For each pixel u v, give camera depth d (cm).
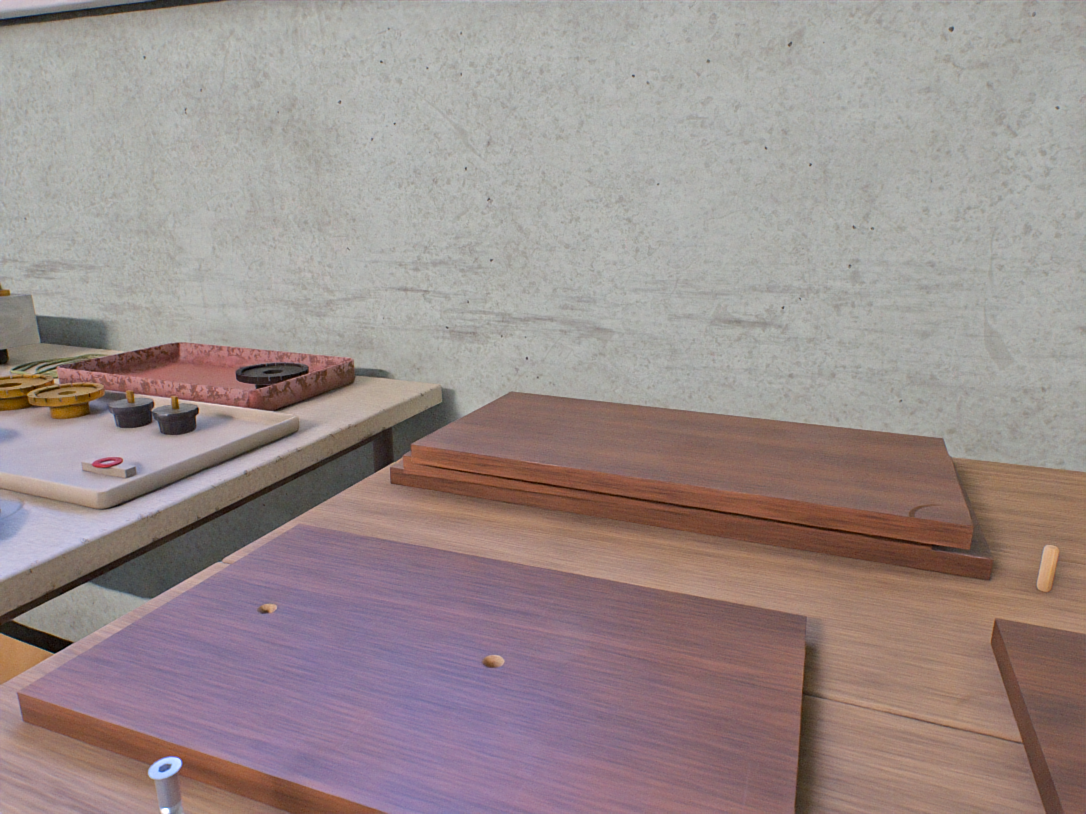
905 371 73.6
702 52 73.2
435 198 87.8
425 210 88.6
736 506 50.4
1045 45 63.3
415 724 32.2
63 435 69.1
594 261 82.5
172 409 69.9
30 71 106.2
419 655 37.1
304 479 106.2
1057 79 63.6
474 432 62.7
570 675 35.6
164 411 69.2
